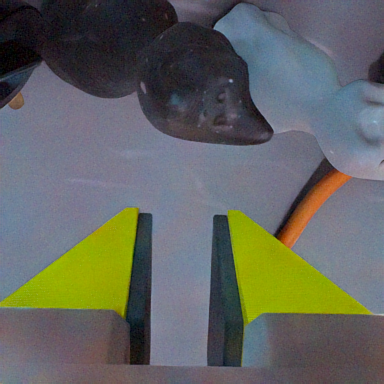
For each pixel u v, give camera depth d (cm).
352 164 24.4
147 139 33.4
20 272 33.7
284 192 37.9
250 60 30.2
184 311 38.6
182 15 31.6
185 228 36.4
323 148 26.3
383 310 44.8
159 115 20.6
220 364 8.7
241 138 22.1
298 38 30.8
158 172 34.4
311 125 27.5
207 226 36.8
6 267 33.3
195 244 37.0
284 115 28.9
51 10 28.0
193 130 21.7
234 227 10.2
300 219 37.9
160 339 38.8
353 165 24.4
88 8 26.1
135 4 24.7
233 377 5.1
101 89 27.0
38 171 32.0
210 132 22.0
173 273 37.2
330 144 25.4
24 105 30.5
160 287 37.3
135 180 34.1
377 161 24.2
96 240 9.6
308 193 37.9
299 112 28.1
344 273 42.1
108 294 8.2
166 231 36.0
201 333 39.7
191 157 34.8
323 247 40.6
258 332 6.8
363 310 8.0
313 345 6.5
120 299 8.1
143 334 8.2
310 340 6.6
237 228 10.2
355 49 35.9
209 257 37.7
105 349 6.3
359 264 42.3
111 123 32.4
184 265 37.3
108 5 25.0
